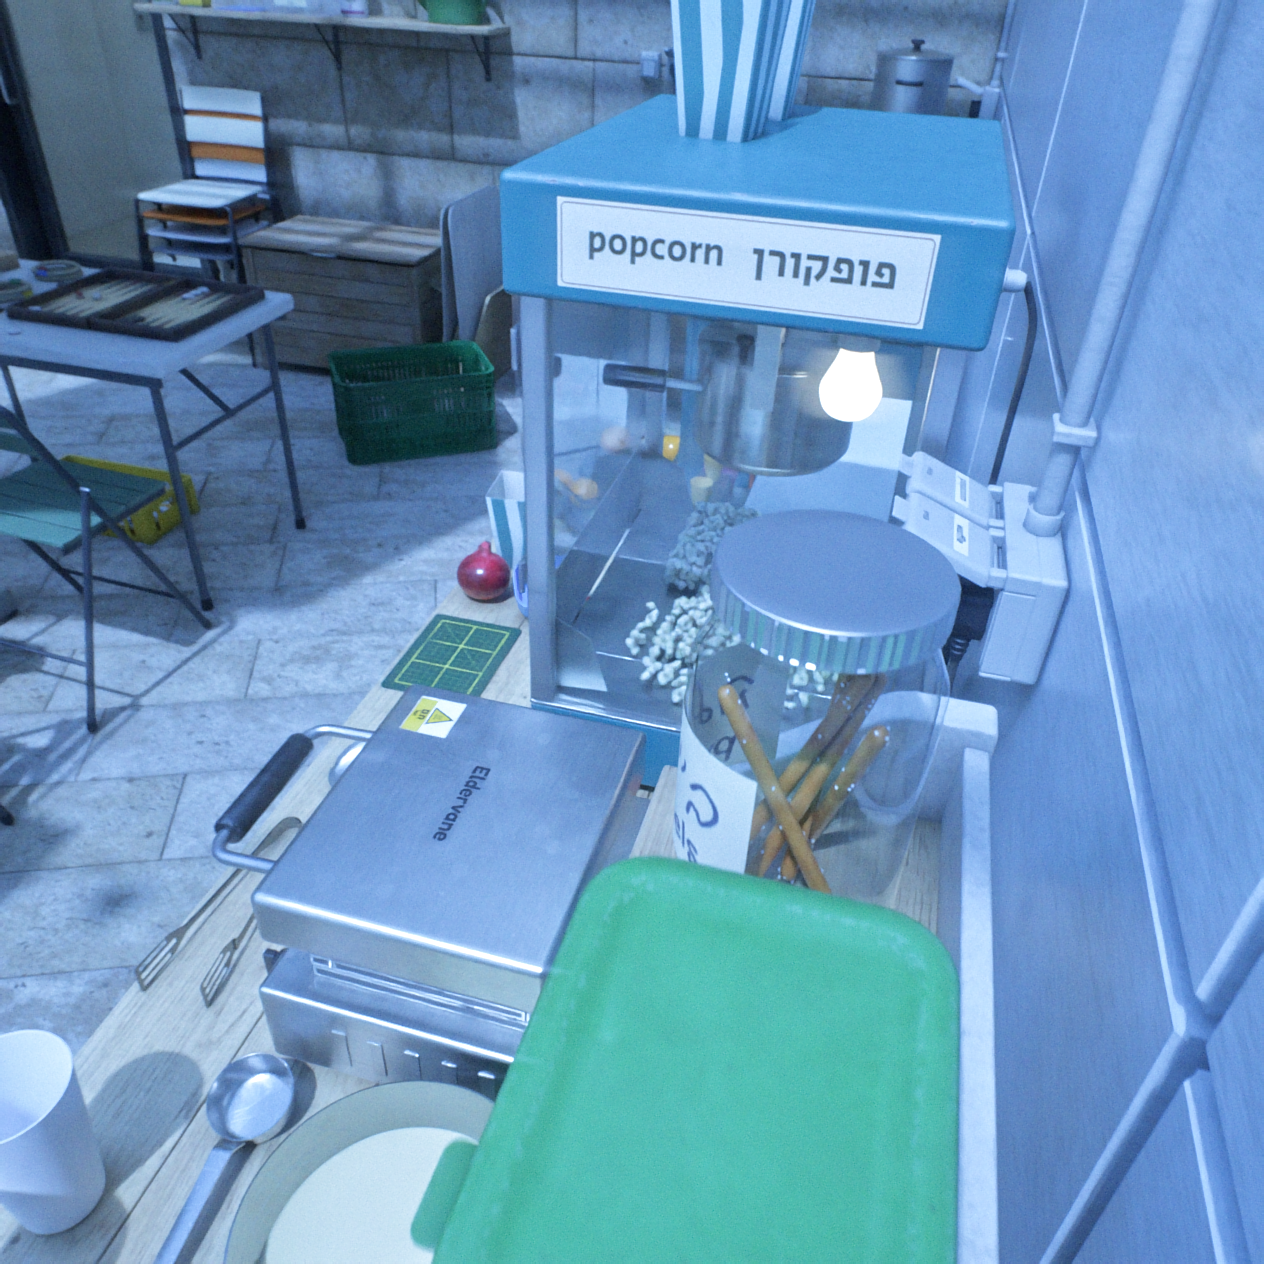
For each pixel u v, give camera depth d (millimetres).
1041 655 740
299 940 769
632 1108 293
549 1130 287
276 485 3503
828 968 335
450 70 4029
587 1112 292
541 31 3864
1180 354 549
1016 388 864
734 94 936
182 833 2171
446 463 3694
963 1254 287
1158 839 461
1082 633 652
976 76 3569
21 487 2473
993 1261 285
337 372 3762
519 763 886
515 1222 266
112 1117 841
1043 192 1337
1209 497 458
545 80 3955
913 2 3501
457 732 916
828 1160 283
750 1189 275
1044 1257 489
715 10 901
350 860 788
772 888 359
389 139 4244
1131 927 453
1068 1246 473
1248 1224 302
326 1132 762
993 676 760
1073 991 523
